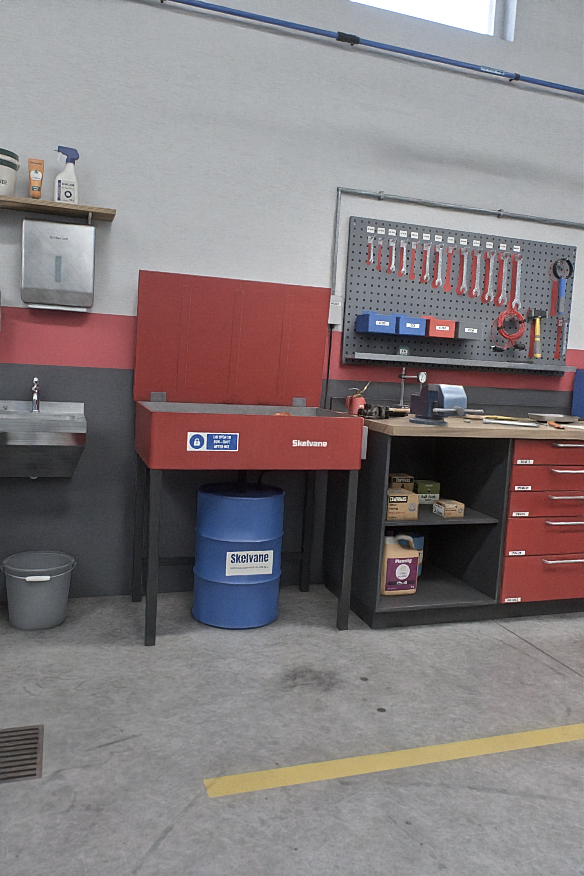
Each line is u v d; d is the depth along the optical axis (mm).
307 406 3390
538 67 3652
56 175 2947
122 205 3048
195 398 3201
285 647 2761
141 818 1698
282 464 2783
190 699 2299
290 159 3271
